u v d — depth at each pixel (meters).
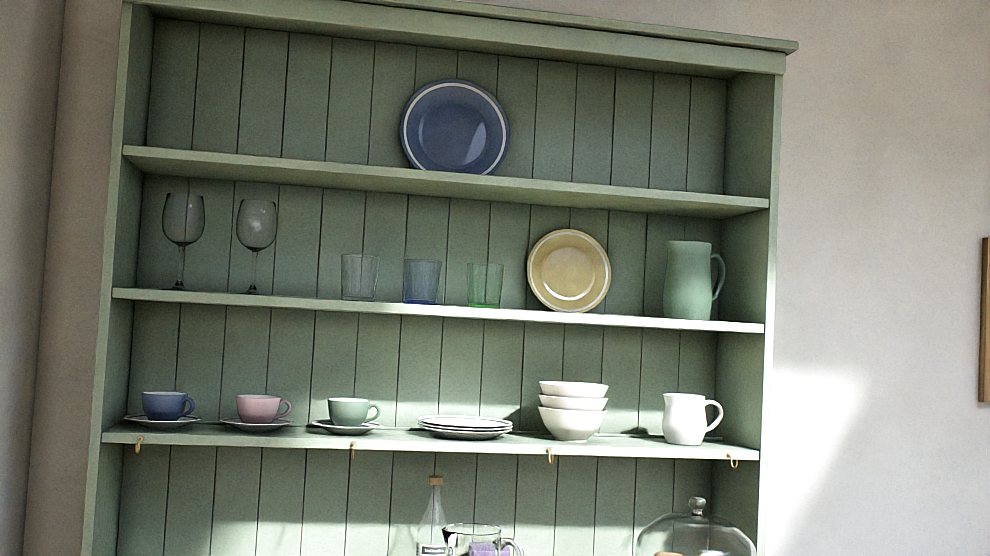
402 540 2.074
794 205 2.328
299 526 2.033
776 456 2.291
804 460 2.305
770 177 2.023
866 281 2.357
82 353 1.996
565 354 2.162
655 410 2.199
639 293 2.203
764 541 1.984
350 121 2.089
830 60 2.363
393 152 2.105
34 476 1.968
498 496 2.119
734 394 2.129
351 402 1.882
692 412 2.018
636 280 2.203
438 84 2.115
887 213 2.376
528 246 2.158
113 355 1.809
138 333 1.985
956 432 2.389
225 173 1.937
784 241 2.318
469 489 2.107
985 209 2.431
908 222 2.387
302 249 2.058
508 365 2.136
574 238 2.168
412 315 2.098
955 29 2.435
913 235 2.388
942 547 2.368
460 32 1.889
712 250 2.242
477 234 2.134
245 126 2.045
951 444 2.385
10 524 1.861
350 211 2.081
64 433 1.983
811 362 2.319
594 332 2.178
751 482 2.022
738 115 2.198
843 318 2.341
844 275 2.346
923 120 2.407
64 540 1.974
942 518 2.371
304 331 2.051
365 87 2.098
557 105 2.183
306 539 2.034
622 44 1.955
